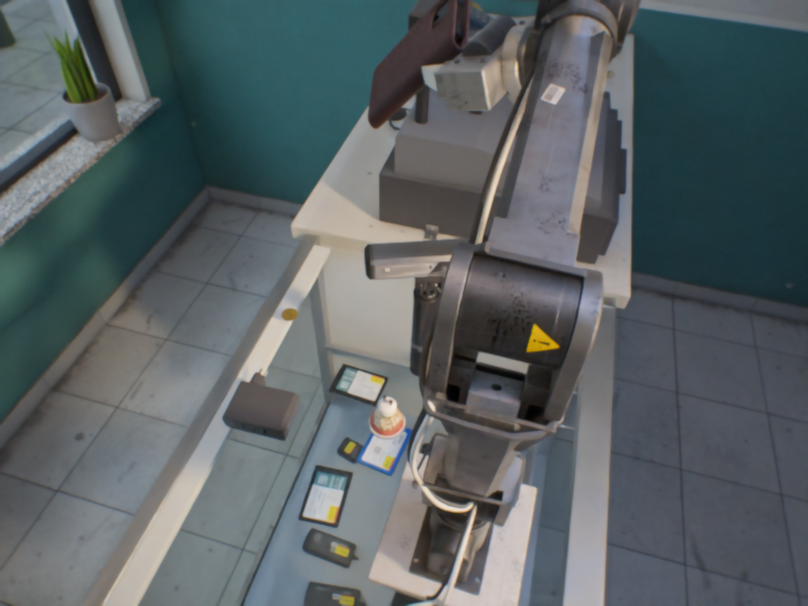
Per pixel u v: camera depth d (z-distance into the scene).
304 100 2.081
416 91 0.604
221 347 2.016
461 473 0.431
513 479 0.497
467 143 0.879
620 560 1.568
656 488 1.712
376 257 0.625
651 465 1.763
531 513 0.661
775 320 2.189
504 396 0.350
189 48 2.051
